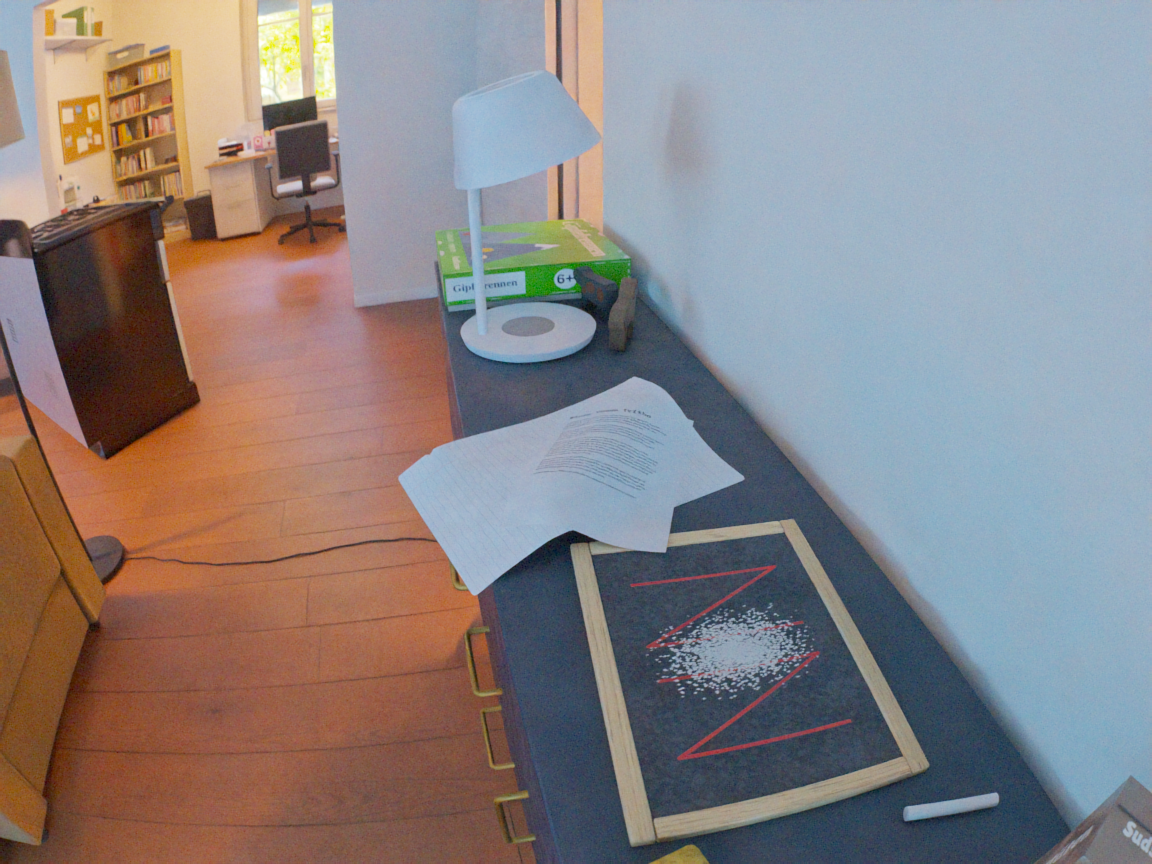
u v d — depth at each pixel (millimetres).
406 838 1053
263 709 1288
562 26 2026
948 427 446
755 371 759
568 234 1178
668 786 354
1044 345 338
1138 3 183
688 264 906
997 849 283
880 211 483
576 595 507
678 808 340
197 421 2400
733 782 353
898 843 305
